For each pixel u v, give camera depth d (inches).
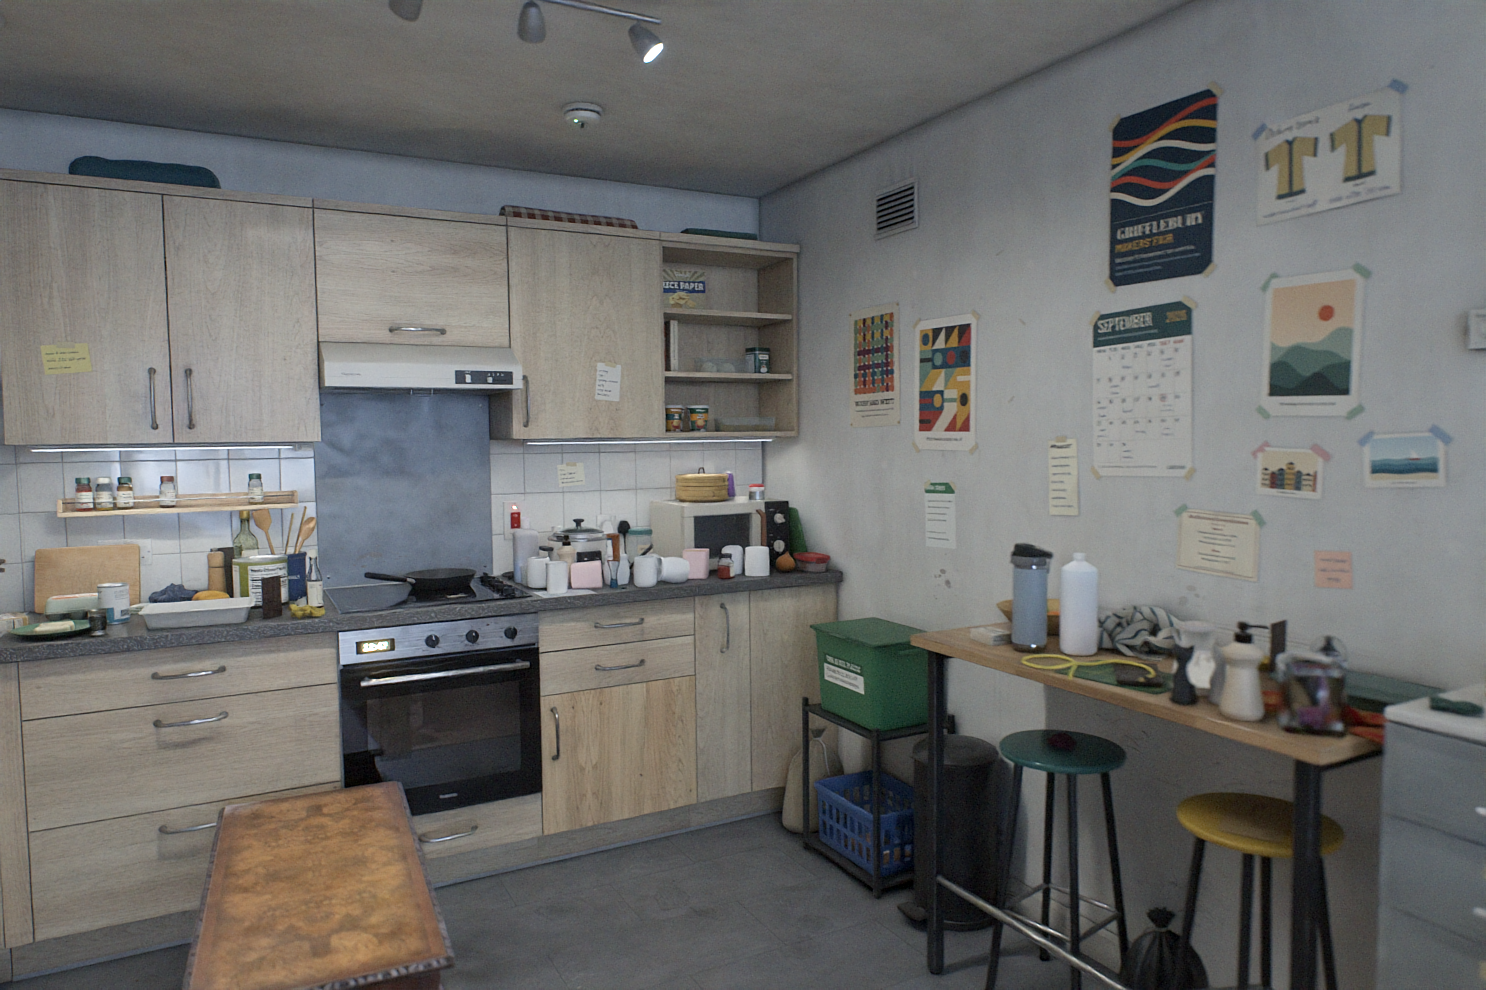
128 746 102.80
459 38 95.08
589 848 130.76
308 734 111.10
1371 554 76.86
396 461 135.60
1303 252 80.71
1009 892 113.91
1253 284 84.71
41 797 99.41
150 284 110.04
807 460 150.69
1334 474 79.18
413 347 122.44
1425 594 73.50
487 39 95.40
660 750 132.21
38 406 105.70
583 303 134.15
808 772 130.51
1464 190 70.15
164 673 104.04
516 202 142.11
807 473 150.85
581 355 134.38
